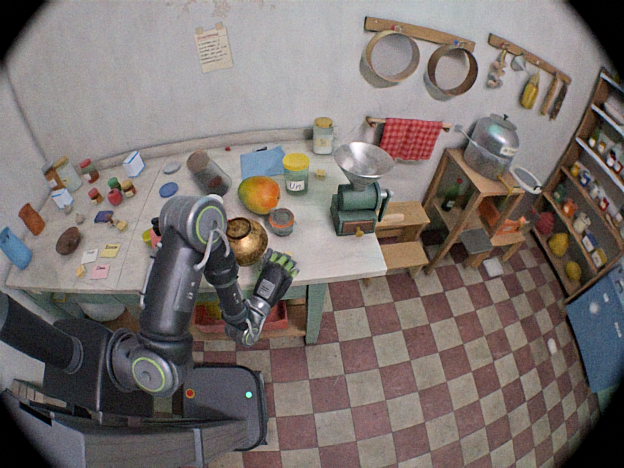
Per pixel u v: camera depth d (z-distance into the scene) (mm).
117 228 804
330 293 1578
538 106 1026
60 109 747
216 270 424
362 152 695
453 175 1470
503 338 1297
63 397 208
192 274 349
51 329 217
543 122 1118
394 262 1468
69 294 709
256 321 551
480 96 1020
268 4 673
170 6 593
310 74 931
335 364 1286
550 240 1628
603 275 1094
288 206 874
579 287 1343
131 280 668
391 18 739
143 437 255
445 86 988
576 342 1136
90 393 228
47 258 692
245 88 943
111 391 262
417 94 1028
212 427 519
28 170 778
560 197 1484
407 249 1529
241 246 637
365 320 1457
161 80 831
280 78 930
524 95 938
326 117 1013
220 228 395
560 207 1501
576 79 796
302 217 841
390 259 1482
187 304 342
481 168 1104
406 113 1111
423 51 852
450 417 1022
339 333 1407
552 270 1618
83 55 608
